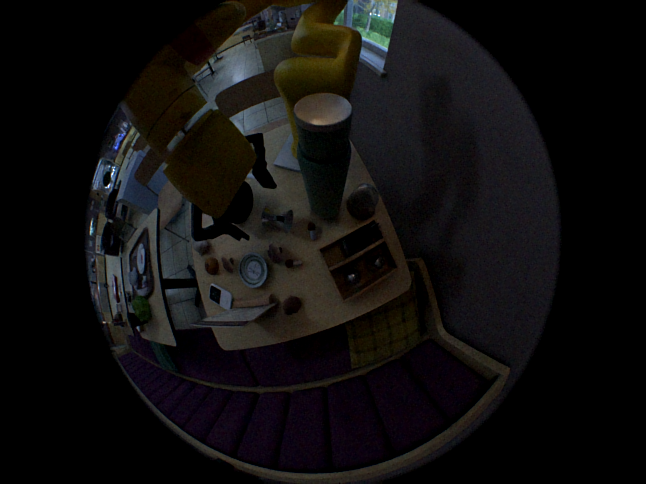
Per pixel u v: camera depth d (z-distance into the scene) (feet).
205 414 0.854
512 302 0.570
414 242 2.630
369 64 1.430
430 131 1.339
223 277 1.435
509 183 0.548
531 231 0.356
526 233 0.427
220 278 1.433
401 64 1.035
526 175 0.306
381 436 0.635
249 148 0.561
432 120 1.213
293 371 2.040
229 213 1.244
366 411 1.129
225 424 0.805
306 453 0.533
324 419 1.162
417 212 2.286
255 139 0.620
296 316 1.370
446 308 1.909
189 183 0.369
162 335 1.236
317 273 1.438
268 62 3.515
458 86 0.587
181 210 4.206
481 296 1.116
